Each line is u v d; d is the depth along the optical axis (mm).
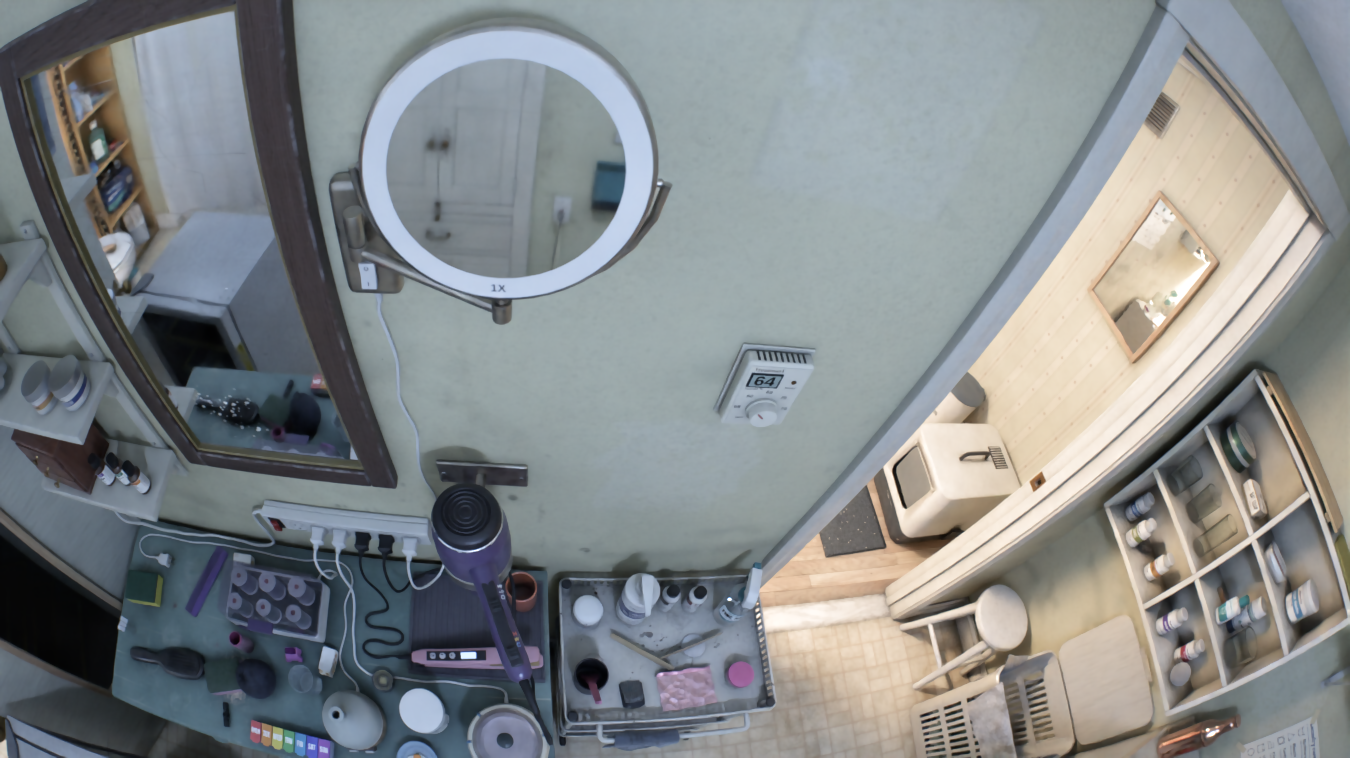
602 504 905
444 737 829
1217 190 1202
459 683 900
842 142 438
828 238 521
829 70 384
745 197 477
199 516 872
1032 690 1574
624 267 526
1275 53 290
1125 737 1104
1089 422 1853
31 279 314
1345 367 606
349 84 337
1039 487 1397
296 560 944
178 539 854
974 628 1894
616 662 1067
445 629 957
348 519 848
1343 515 570
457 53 255
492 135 295
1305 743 456
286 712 747
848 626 1992
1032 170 463
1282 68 302
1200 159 1254
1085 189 461
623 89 287
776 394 667
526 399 667
